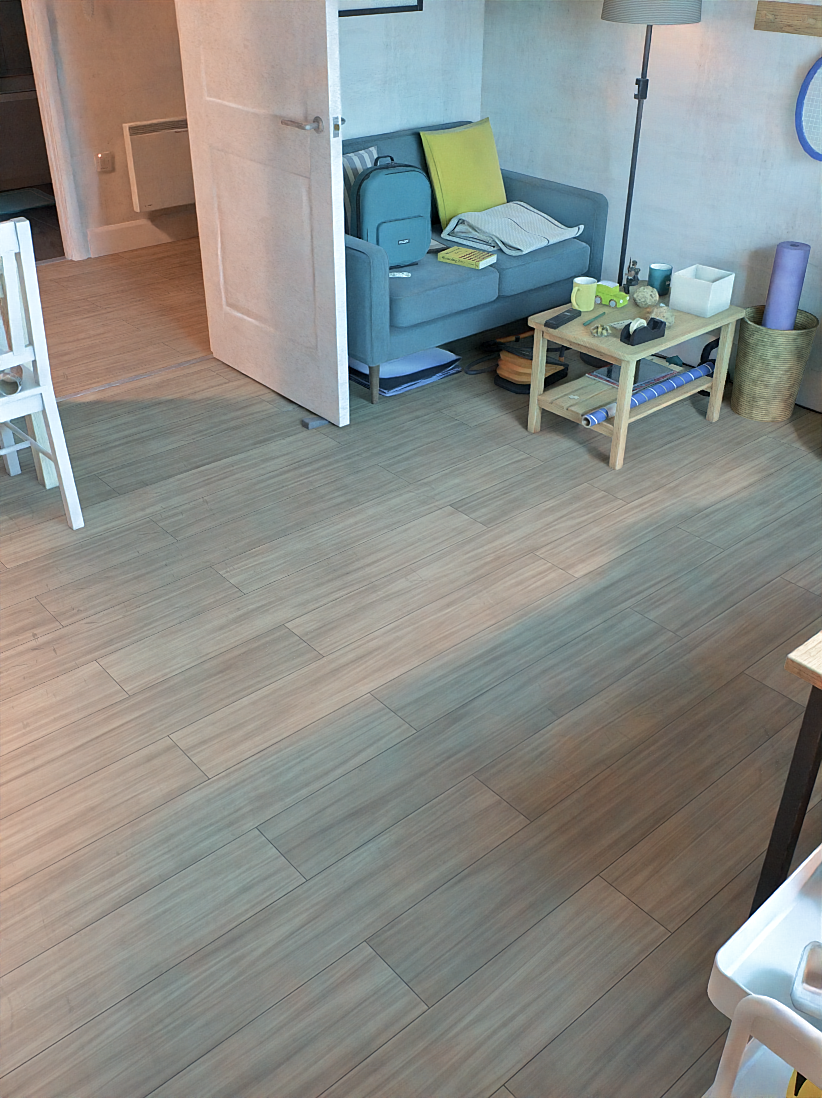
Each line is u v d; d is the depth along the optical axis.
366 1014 1.789
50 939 1.911
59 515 3.197
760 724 2.420
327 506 3.257
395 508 3.250
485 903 1.987
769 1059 1.292
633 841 2.119
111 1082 1.684
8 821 2.151
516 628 2.727
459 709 2.456
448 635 2.699
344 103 4.183
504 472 3.456
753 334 3.654
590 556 3.025
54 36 4.865
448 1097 1.667
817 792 2.239
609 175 4.255
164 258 5.413
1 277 2.971
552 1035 1.759
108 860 2.067
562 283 4.267
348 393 3.670
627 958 1.887
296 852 2.088
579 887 2.021
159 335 4.484
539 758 2.320
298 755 2.322
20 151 6.539
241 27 3.342
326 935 1.923
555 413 3.848
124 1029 1.762
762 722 2.426
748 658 2.628
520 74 4.423
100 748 2.335
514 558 3.012
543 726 2.409
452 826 2.150
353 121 4.247
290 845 2.103
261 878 2.033
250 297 3.876
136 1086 1.678
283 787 2.239
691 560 3.011
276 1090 1.675
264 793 2.224
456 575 2.935
